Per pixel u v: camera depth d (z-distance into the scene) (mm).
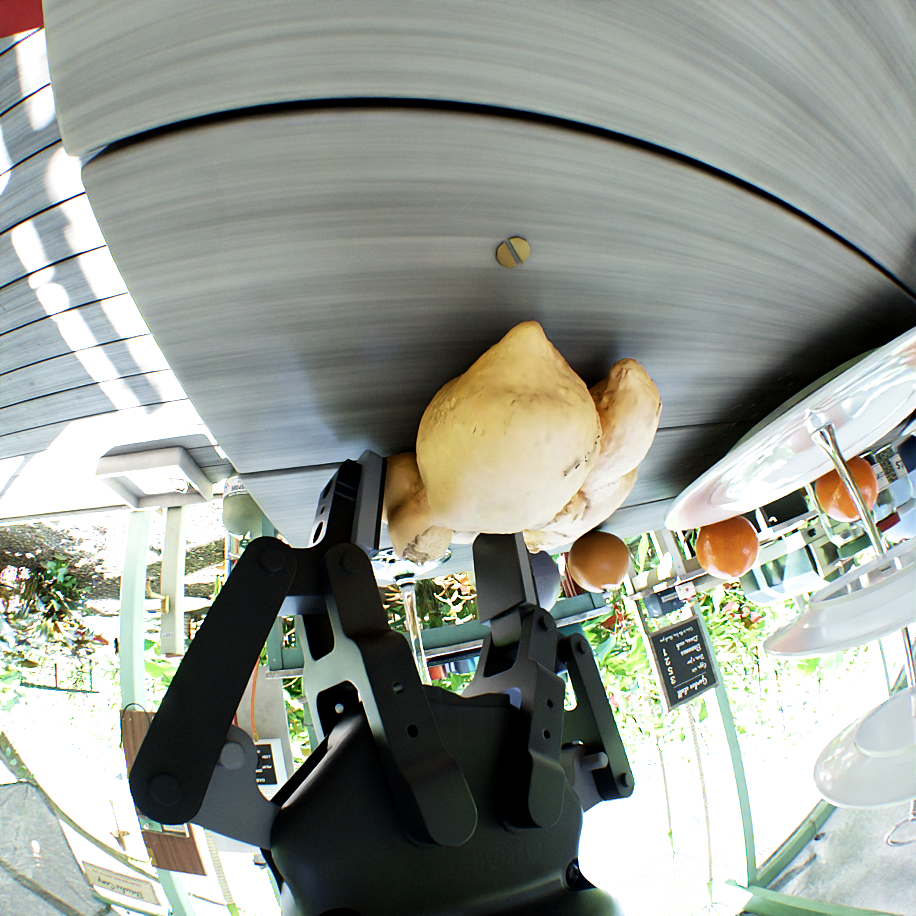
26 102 210
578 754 99
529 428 72
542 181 61
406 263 72
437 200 61
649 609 1535
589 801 89
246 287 67
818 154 51
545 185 62
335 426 115
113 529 2087
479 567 147
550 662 108
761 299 97
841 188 58
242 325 75
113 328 786
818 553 1342
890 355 97
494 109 54
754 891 843
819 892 550
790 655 152
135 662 1247
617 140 56
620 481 136
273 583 72
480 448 76
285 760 1173
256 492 139
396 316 84
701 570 1342
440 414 86
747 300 97
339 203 58
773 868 963
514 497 80
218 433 104
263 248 61
